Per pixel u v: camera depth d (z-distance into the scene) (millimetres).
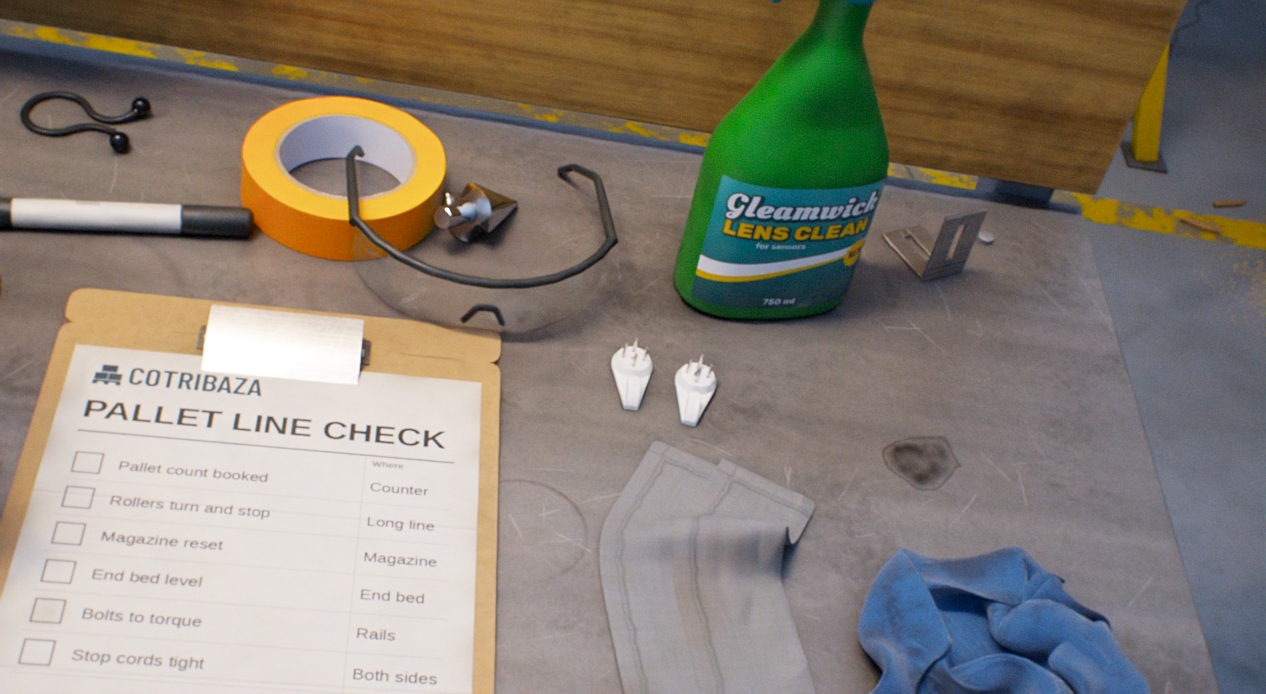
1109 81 1004
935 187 1076
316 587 751
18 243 887
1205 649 822
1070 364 967
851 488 861
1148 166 2713
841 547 830
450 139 1023
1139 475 907
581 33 992
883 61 999
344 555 767
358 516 786
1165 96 2901
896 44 990
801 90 845
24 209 887
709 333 932
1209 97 2925
